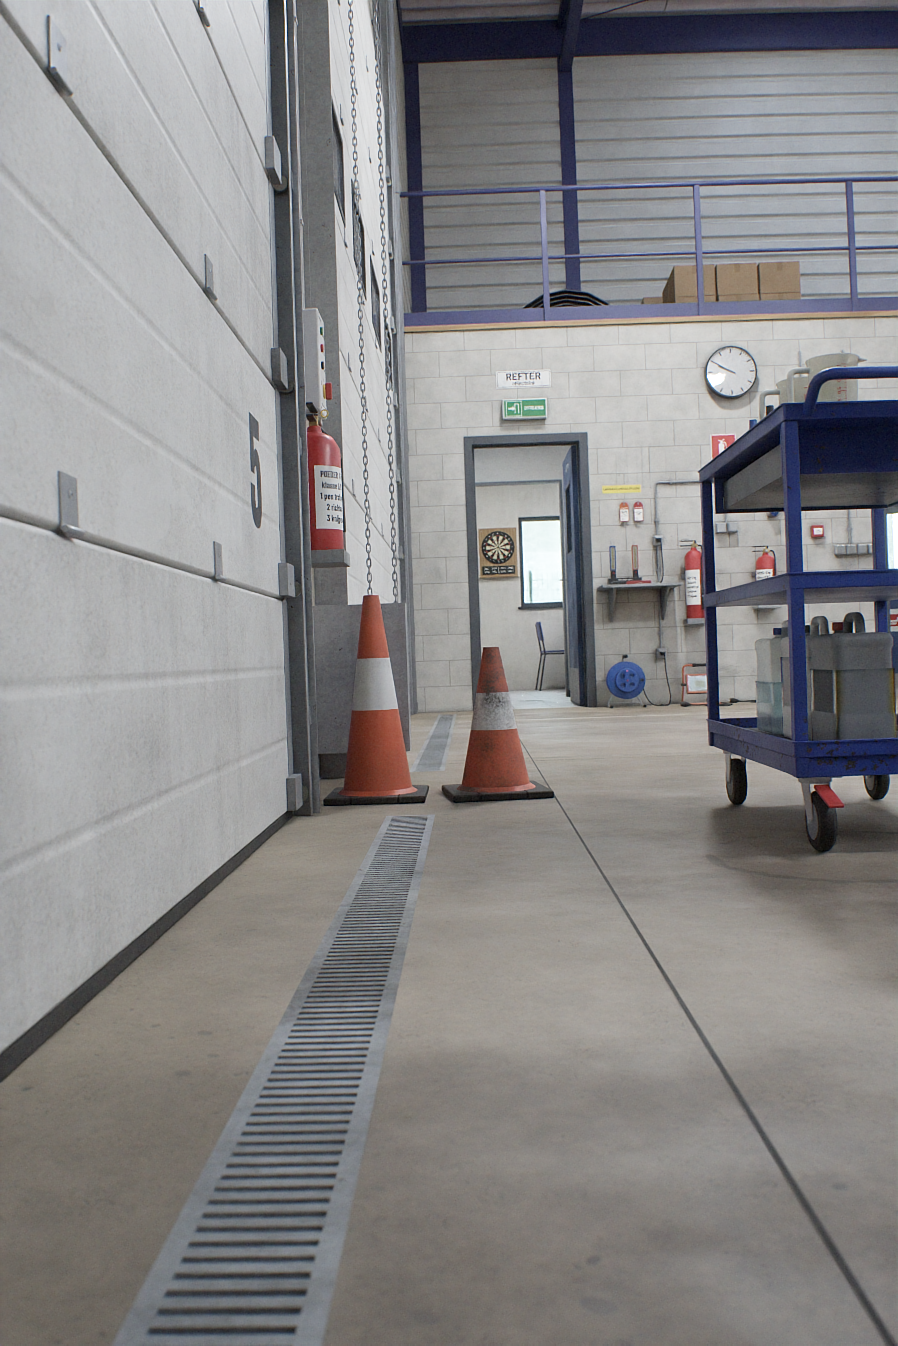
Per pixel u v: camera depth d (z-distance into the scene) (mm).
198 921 1885
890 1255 768
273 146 2962
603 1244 803
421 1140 993
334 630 4001
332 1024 1330
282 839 2740
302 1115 1056
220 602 2267
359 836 2747
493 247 13814
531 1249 800
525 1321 711
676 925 1744
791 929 1689
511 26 13631
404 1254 799
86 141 1507
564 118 13734
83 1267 791
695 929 1714
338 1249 807
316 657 4004
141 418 1743
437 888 2094
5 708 1193
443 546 8856
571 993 1414
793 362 8778
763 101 13687
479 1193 889
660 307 8849
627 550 8828
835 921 1726
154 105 1861
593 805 3156
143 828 1682
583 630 8919
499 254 13780
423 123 13773
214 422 2263
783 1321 697
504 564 13822
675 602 8826
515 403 8765
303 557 3192
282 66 3141
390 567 7443
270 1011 1382
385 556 7012
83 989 1407
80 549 1446
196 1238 829
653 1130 996
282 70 3142
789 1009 1315
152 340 1817
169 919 1819
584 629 8919
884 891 1920
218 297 2334
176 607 1921
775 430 2382
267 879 2236
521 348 8819
